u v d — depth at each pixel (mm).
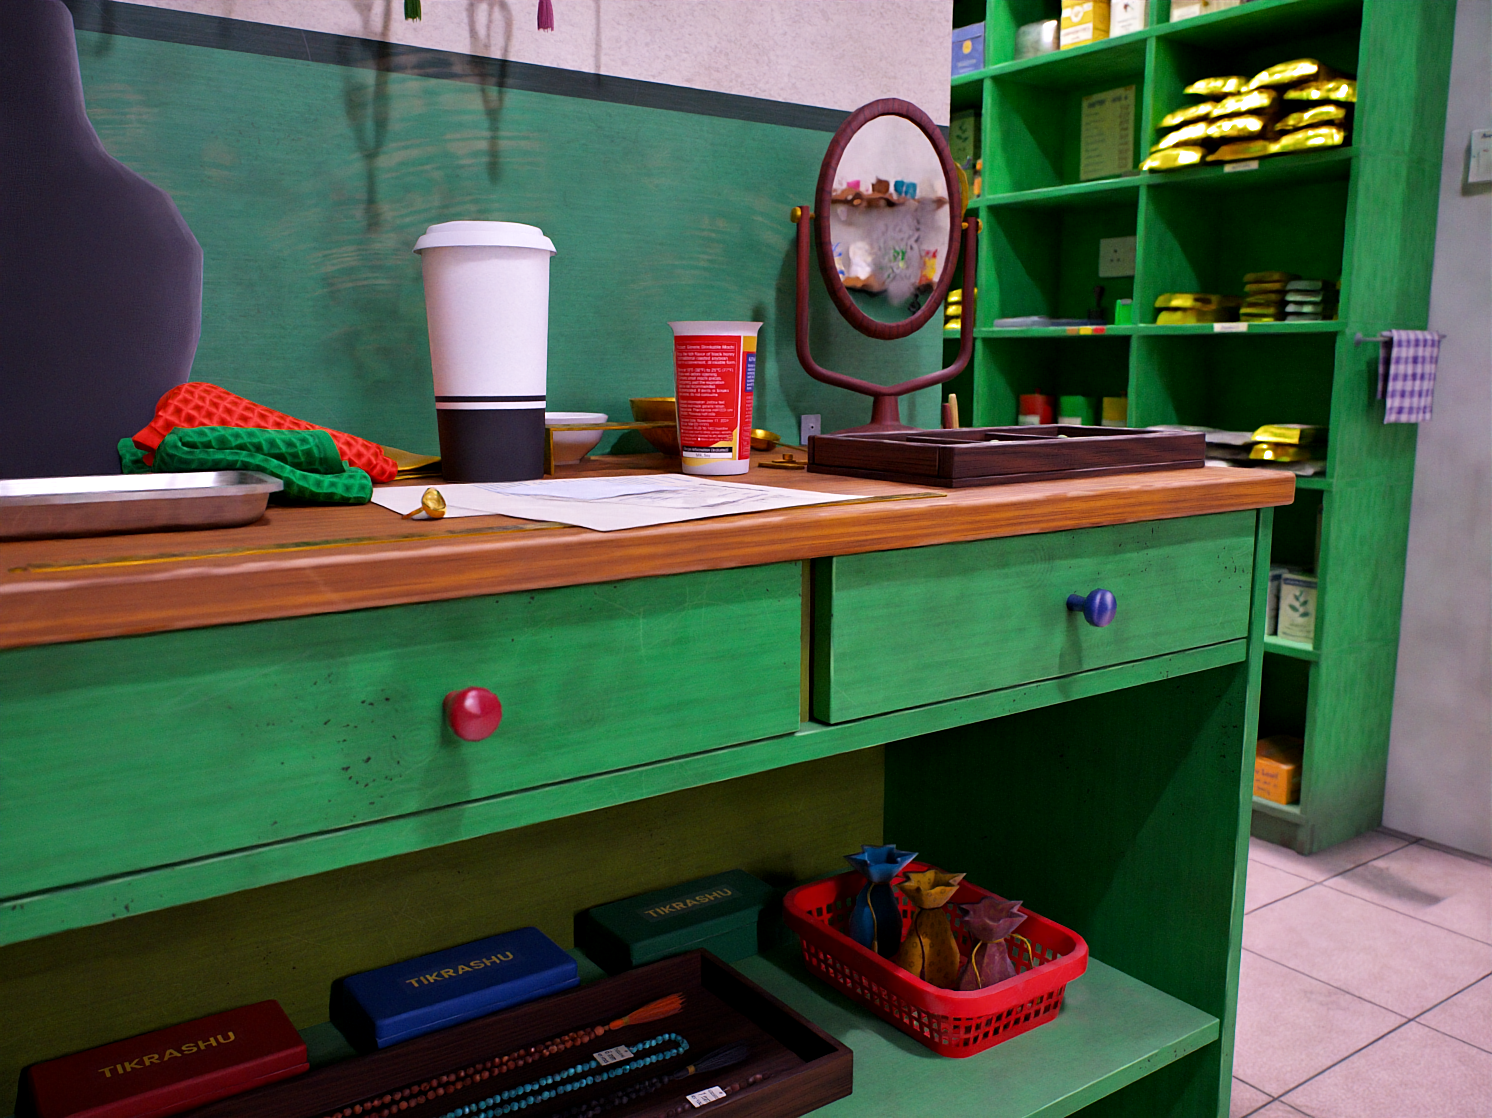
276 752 548
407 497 754
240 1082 875
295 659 547
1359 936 2054
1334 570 2307
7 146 740
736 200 1152
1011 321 2879
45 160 751
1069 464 895
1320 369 2545
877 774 1341
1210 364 2736
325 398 961
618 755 651
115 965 919
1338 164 2273
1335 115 2195
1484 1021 1791
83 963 906
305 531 613
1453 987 1888
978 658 799
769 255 1182
